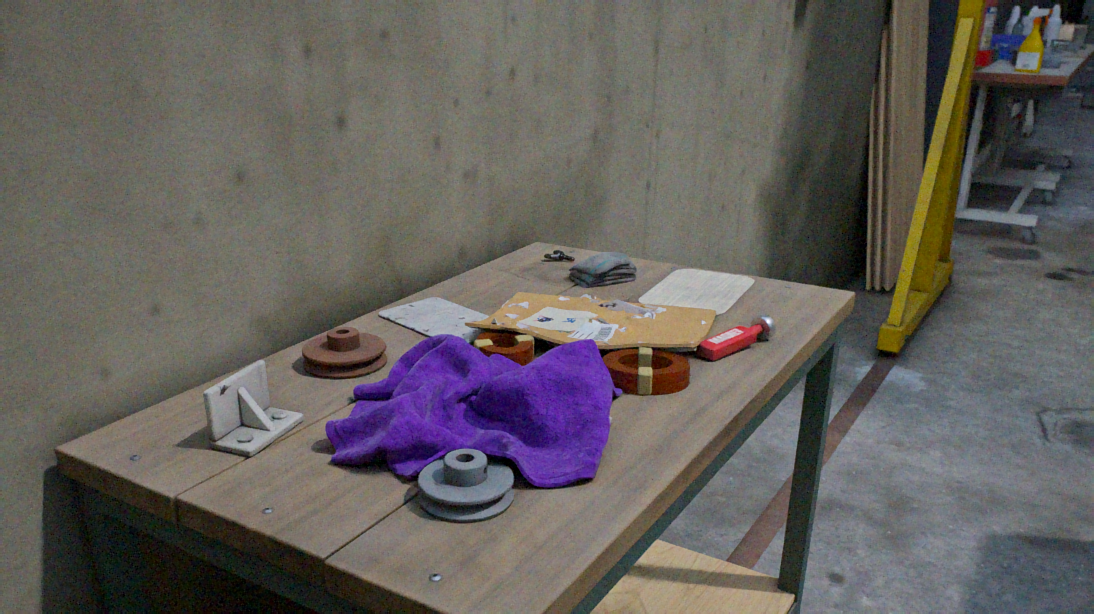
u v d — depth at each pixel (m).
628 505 0.798
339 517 0.786
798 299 1.302
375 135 1.229
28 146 0.842
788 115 2.687
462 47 1.343
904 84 3.566
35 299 0.880
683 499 0.907
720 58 2.164
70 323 0.917
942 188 3.199
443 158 1.363
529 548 0.740
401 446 0.840
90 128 0.888
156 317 1.001
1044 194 5.194
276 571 0.787
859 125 3.424
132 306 0.973
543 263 1.482
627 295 1.327
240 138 1.042
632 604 1.497
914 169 3.885
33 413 0.905
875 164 3.620
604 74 1.715
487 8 1.372
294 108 1.100
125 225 0.944
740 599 1.505
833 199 3.338
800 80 2.711
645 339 1.134
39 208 0.864
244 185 1.062
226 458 0.887
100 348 0.952
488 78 1.413
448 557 0.730
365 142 1.216
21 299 0.869
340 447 0.884
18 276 0.861
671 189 2.092
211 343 1.073
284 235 1.132
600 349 1.106
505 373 0.901
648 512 0.806
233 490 0.831
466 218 1.446
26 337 0.881
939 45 3.880
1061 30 5.719
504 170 1.506
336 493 0.823
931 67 3.925
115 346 0.966
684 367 1.017
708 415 0.960
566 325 1.193
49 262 0.884
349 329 1.095
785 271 3.017
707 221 2.325
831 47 2.903
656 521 0.855
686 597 1.512
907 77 3.597
